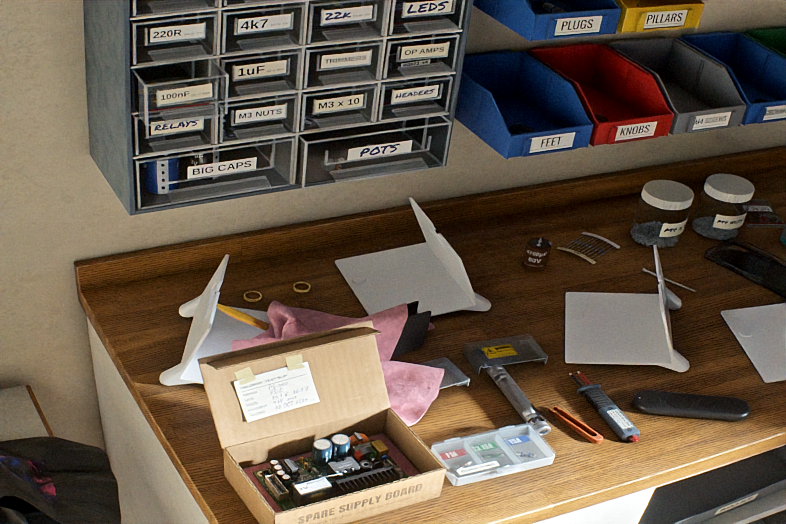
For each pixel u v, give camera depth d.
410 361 1.352
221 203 1.434
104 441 1.647
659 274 1.366
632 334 1.408
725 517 1.528
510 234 1.601
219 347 1.325
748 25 1.596
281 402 1.152
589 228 1.631
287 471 1.149
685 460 1.239
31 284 1.394
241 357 1.115
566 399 1.314
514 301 1.469
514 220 1.633
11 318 1.417
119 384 1.371
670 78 1.565
